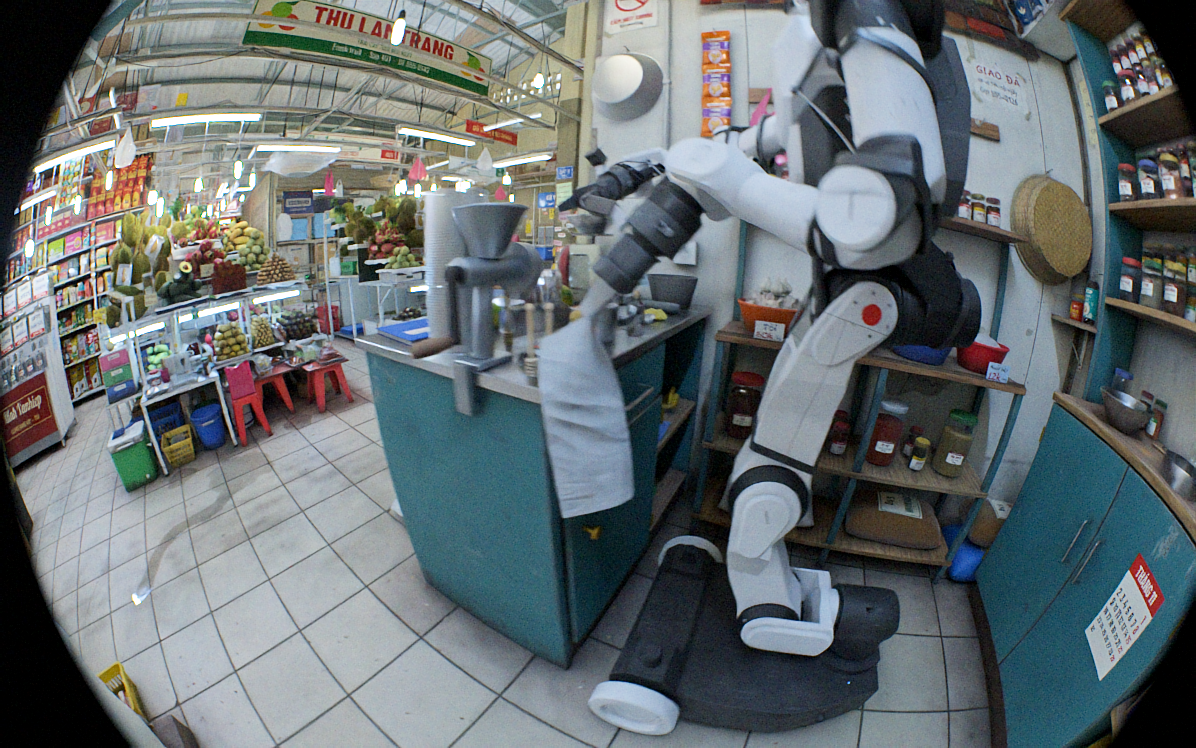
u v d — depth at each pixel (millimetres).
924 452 940
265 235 4179
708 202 477
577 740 580
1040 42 374
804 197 335
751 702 554
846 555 1158
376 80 5917
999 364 721
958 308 398
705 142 426
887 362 889
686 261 1369
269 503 1152
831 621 590
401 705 574
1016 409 705
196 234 1696
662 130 1298
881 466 1018
